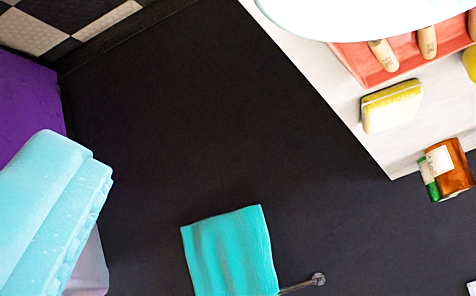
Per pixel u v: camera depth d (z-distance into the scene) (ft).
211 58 5.141
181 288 4.881
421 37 1.122
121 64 5.627
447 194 2.995
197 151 5.039
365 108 1.603
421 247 4.029
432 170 3.104
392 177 4.038
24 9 4.890
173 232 5.012
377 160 2.972
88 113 5.719
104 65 5.733
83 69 5.866
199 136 5.056
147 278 5.057
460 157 2.992
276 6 0.431
